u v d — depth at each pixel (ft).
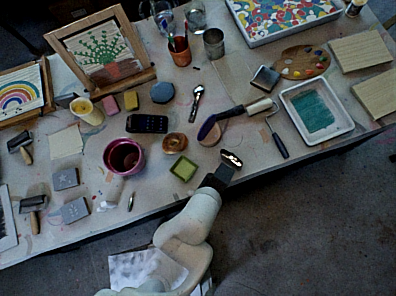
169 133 3.310
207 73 3.571
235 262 5.177
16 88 3.759
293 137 3.188
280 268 5.053
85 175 3.370
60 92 3.769
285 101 3.313
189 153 3.287
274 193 5.448
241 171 3.147
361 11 3.559
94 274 5.425
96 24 7.260
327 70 3.377
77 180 3.305
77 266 5.509
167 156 3.311
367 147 5.482
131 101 3.477
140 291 1.604
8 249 3.221
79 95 3.715
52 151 3.512
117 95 3.641
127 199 3.218
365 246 4.977
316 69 3.384
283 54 3.499
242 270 5.123
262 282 5.023
